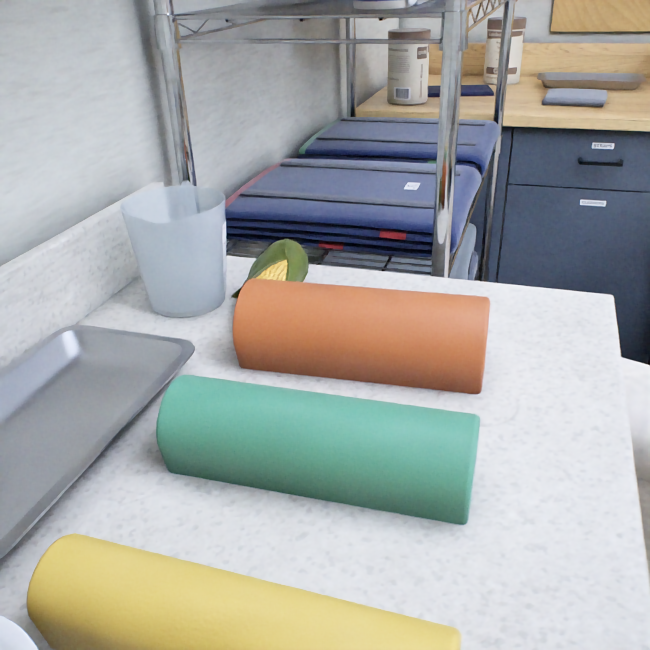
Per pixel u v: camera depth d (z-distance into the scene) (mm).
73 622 364
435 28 2231
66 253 724
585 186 1726
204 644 341
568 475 514
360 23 1825
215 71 1078
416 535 465
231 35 1115
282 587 361
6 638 353
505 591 422
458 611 410
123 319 763
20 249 716
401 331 598
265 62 1260
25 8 680
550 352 672
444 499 458
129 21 847
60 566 374
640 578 428
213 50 1063
